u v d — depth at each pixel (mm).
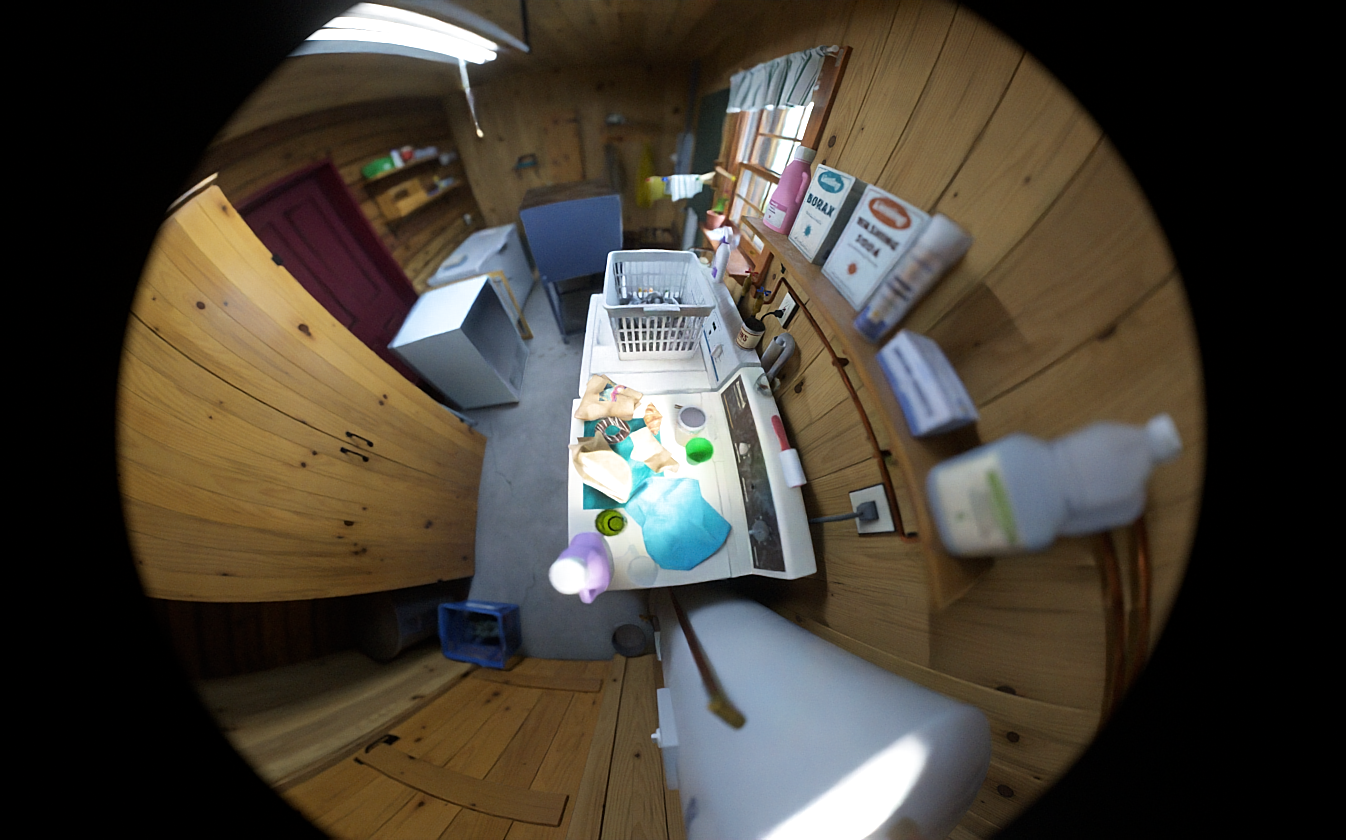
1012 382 177
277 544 241
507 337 1654
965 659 164
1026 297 126
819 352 663
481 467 1594
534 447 1718
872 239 302
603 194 1107
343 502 532
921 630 279
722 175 993
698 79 812
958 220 178
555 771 310
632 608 1300
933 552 200
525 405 1865
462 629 1093
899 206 221
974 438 249
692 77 809
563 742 449
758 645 398
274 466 281
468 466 1437
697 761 179
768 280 868
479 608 1026
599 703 711
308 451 412
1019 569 140
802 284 434
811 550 537
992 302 181
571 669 997
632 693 772
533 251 1266
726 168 910
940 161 144
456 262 1393
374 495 689
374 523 660
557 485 1612
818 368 677
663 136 1492
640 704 689
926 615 281
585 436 812
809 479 758
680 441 778
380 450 751
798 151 349
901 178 234
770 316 910
